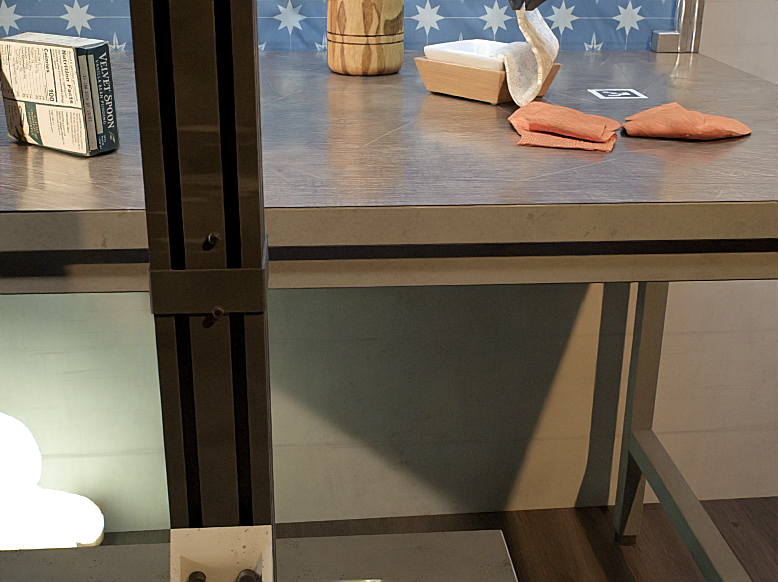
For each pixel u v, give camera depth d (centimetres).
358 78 119.3
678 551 167.4
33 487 149.5
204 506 61.0
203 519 61.3
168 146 54.0
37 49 82.2
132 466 166.7
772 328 170.6
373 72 120.2
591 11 141.1
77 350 158.4
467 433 171.4
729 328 169.7
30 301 154.7
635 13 141.7
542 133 92.0
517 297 163.4
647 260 75.5
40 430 162.6
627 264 75.5
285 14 137.8
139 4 50.4
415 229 72.1
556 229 73.0
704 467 179.2
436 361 165.9
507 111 102.3
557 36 141.9
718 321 169.0
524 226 72.7
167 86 52.9
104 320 157.1
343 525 173.2
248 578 61.5
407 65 128.5
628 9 141.4
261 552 61.6
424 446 171.4
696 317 168.3
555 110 93.5
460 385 168.0
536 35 102.9
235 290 56.1
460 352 165.8
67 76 81.1
